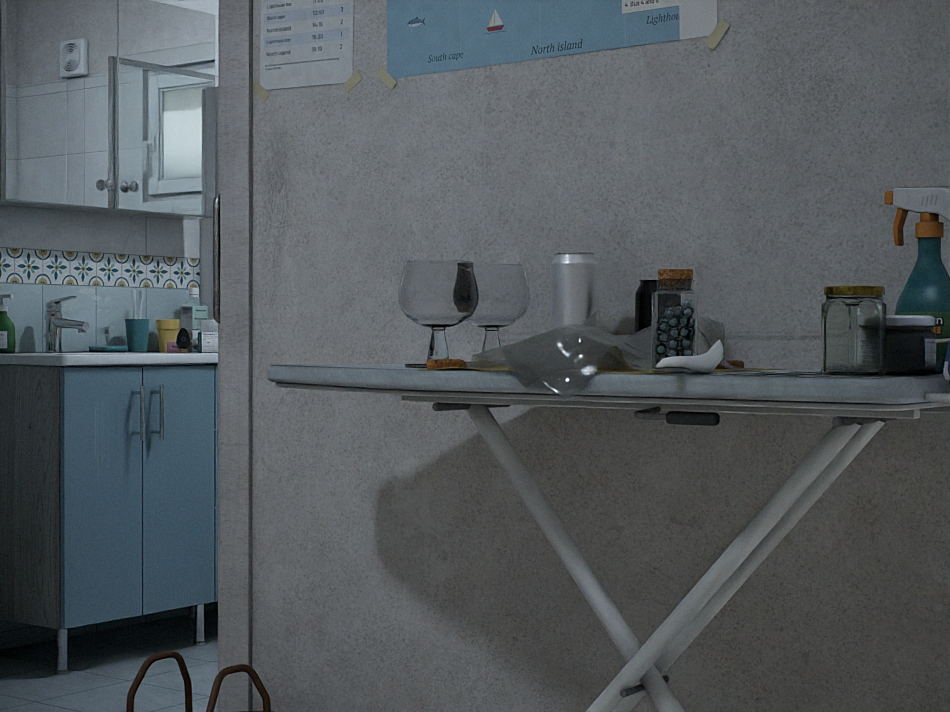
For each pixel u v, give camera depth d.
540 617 2.384
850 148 2.085
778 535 1.941
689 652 2.234
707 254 2.212
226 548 2.761
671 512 2.250
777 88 2.146
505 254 2.416
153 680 4.121
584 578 2.062
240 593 2.742
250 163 2.725
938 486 2.019
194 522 4.492
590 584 2.058
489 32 2.429
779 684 2.153
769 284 2.156
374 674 2.578
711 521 2.212
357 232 2.591
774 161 2.150
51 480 4.145
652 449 2.267
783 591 2.148
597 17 2.313
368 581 2.584
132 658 4.399
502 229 2.419
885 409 1.663
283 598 2.697
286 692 2.695
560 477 2.361
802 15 2.124
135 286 4.902
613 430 2.305
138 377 4.318
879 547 2.067
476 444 2.452
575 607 2.347
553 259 2.203
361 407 2.589
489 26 2.429
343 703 2.619
